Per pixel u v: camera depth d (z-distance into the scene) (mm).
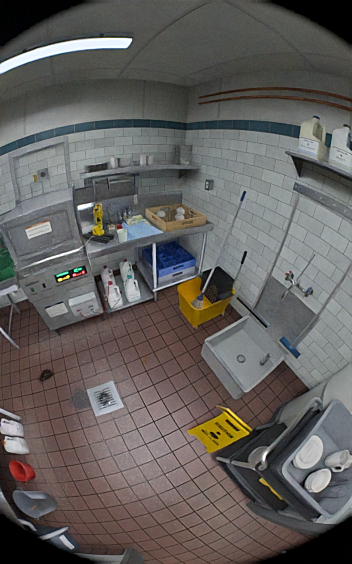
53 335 1683
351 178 477
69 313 1574
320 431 447
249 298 1728
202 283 1912
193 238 2313
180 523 425
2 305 1646
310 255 1036
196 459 931
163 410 1260
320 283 1012
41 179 1219
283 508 261
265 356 1493
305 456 356
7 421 716
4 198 1099
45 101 748
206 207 1890
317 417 448
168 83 1164
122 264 2158
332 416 427
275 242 1280
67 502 399
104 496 572
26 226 958
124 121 1311
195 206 2056
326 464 284
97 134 1277
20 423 851
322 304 1025
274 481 320
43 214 993
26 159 1031
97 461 827
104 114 1165
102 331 1817
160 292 2328
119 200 1836
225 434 808
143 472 818
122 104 1168
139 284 2265
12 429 679
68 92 810
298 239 1089
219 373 1455
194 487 727
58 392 1225
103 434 1028
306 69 330
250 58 470
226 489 690
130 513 476
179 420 1198
